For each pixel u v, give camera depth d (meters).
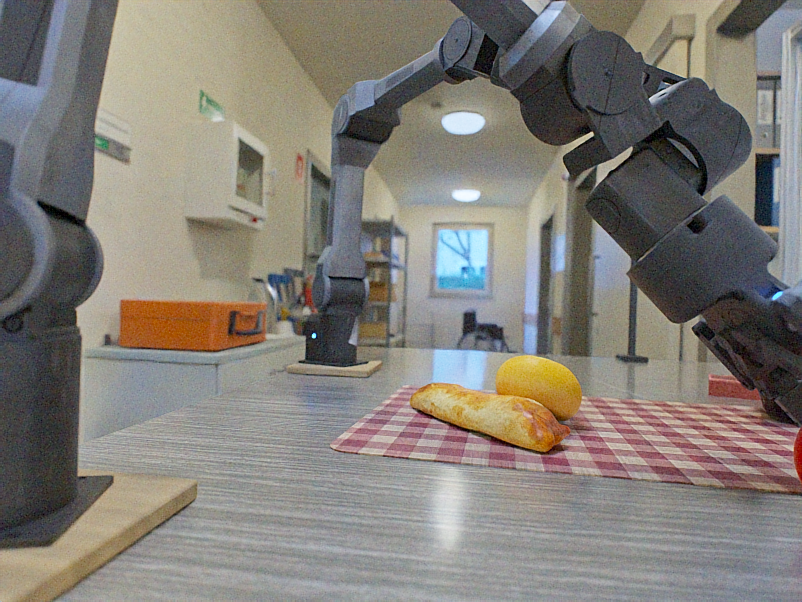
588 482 0.344
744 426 0.523
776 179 2.263
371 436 0.438
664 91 0.334
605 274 2.924
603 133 0.299
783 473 0.370
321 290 0.824
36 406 0.220
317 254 5.769
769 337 0.283
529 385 0.460
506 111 4.061
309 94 3.579
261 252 2.860
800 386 0.328
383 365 0.950
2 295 0.201
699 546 0.253
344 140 0.802
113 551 0.221
